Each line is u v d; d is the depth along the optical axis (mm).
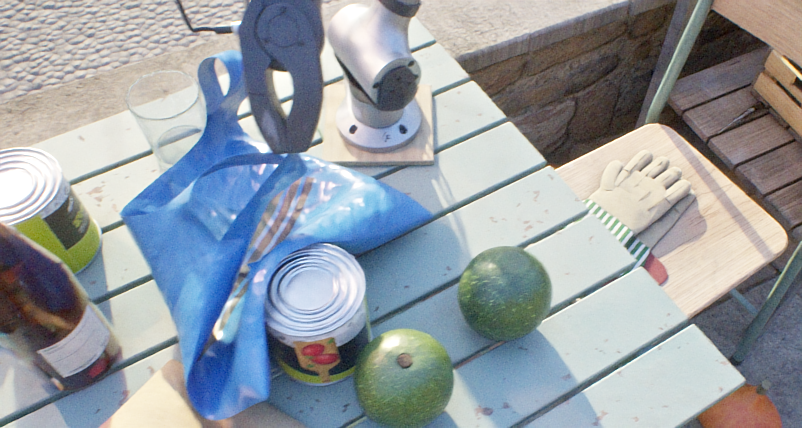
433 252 815
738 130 1518
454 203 854
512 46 1360
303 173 689
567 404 723
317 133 906
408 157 878
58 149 877
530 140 1653
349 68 814
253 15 580
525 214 849
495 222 841
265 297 657
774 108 1528
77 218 753
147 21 2099
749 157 1478
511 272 688
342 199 774
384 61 771
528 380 735
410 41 1004
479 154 896
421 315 771
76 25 2079
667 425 714
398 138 878
